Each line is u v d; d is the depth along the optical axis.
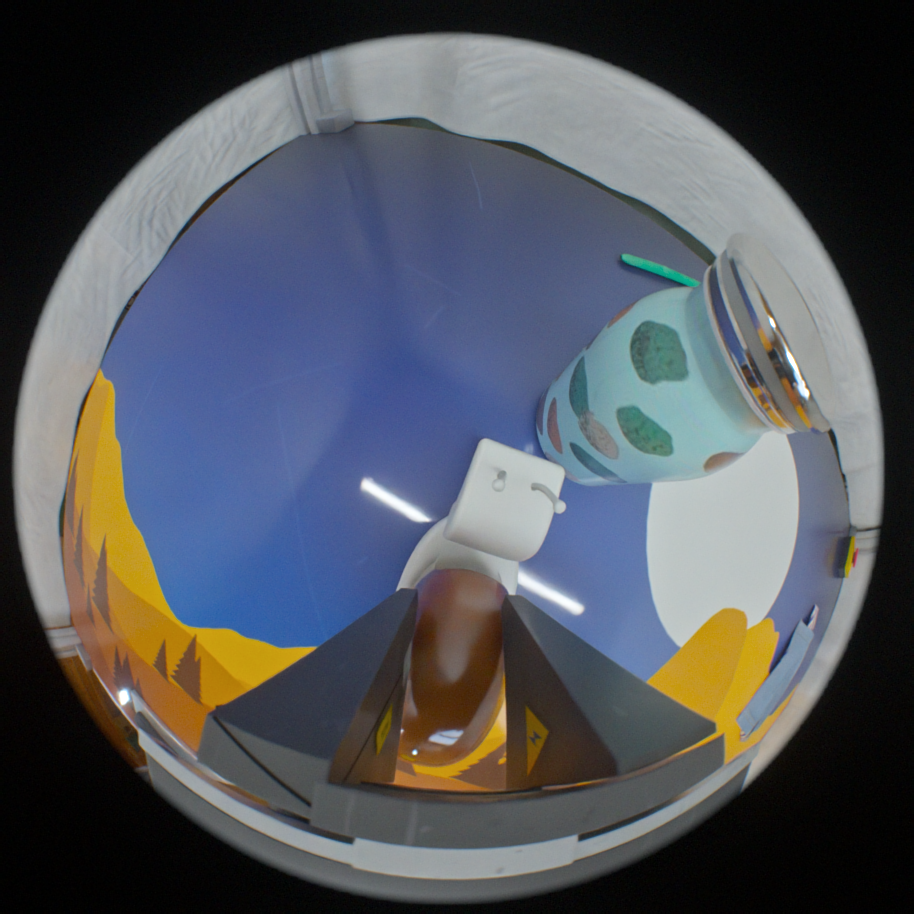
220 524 0.198
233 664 0.189
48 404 0.119
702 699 0.188
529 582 0.198
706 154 0.090
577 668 0.054
